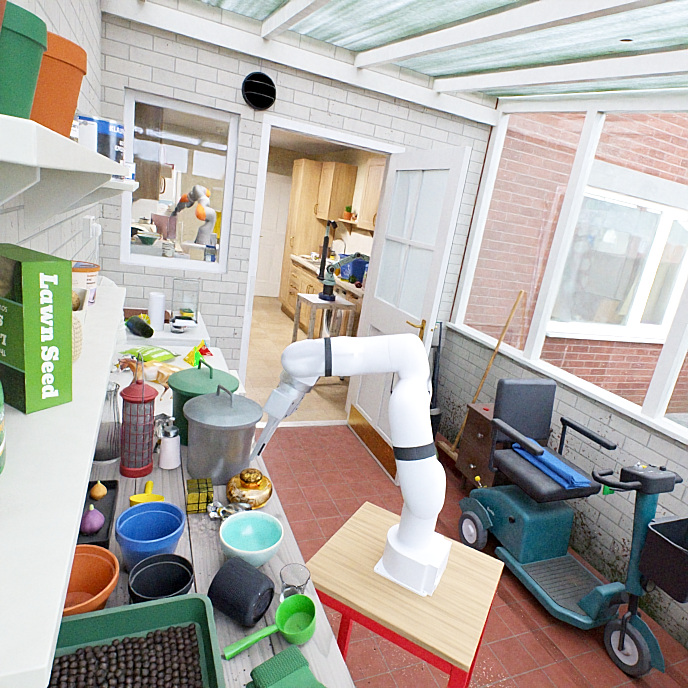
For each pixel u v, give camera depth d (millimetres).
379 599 1017
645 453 2317
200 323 2766
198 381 1352
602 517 2518
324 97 2950
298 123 2938
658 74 1790
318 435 3516
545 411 2539
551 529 2334
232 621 845
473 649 934
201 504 1102
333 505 2715
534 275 4046
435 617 995
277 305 7616
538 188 3786
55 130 592
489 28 1772
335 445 3410
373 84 2997
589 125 2698
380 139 3168
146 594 845
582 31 1790
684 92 2223
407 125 3211
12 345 578
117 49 2481
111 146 1313
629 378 4976
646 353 4958
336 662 802
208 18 2593
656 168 4211
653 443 2283
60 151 279
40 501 445
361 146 3163
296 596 853
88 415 615
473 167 3503
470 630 977
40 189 1048
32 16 408
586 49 1979
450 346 3814
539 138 3646
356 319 4582
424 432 901
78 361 780
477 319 3954
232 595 815
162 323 2505
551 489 2156
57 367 611
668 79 2138
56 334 599
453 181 2557
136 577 822
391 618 974
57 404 625
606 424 2516
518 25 1632
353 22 2328
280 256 8039
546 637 2050
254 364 4773
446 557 1100
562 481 2183
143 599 764
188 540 1021
